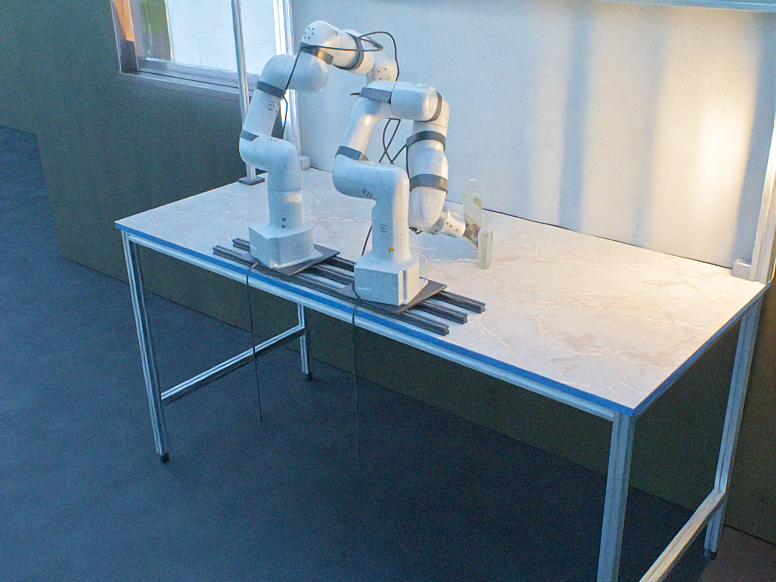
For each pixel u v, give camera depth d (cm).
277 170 202.0
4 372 335.1
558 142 227.9
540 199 236.8
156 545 244.7
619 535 169.7
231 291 357.8
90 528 251.9
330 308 201.1
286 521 252.8
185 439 291.6
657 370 165.8
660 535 244.1
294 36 276.0
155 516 256.1
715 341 184.4
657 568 201.7
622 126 214.4
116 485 269.8
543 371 166.4
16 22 391.3
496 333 180.8
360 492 264.2
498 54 230.1
